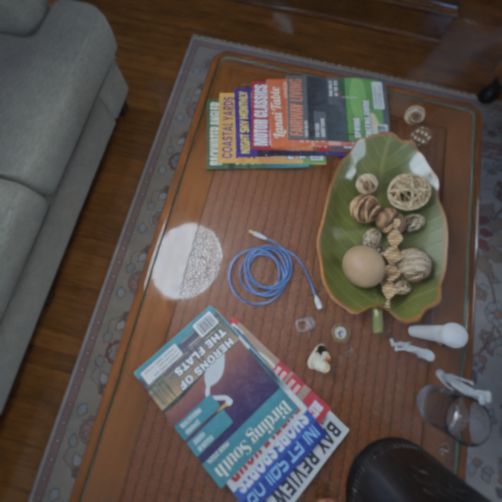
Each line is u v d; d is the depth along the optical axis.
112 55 1.034
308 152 0.750
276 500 0.566
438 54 1.497
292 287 0.684
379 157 0.739
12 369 0.967
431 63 1.482
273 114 0.767
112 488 0.577
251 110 0.777
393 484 0.477
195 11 1.531
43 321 1.139
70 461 1.020
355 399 0.628
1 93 0.832
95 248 1.213
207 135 0.763
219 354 0.612
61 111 0.866
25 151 0.808
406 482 0.466
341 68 1.457
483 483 1.028
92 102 0.990
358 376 0.640
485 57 1.500
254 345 0.632
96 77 0.973
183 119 1.364
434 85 1.448
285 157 0.748
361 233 0.697
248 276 0.672
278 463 0.574
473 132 0.794
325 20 1.533
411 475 0.475
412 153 0.718
